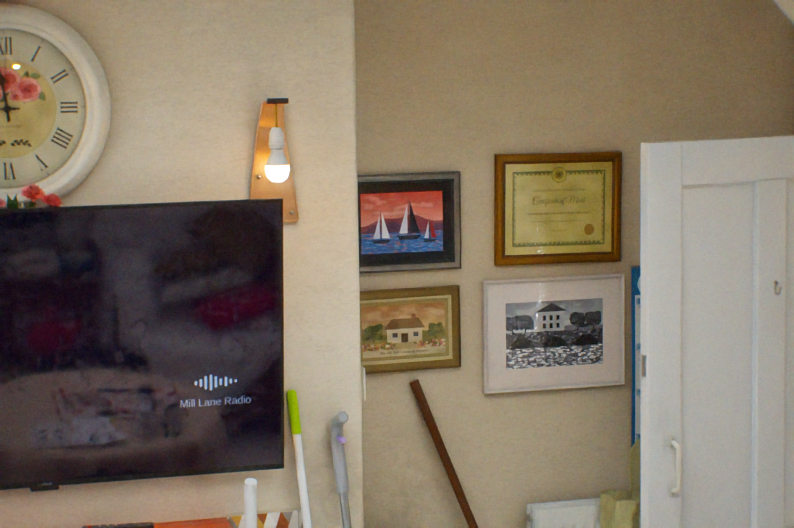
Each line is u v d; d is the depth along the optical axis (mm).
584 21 6118
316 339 5554
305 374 5558
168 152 5391
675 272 5835
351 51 5485
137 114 5358
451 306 6099
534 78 6099
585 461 6286
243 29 5403
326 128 5492
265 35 5420
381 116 5992
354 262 5556
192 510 5522
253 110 5436
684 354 5893
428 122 6031
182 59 5371
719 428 5971
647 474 5874
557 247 6166
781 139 5935
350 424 5607
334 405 5589
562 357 6212
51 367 5272
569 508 6177
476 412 6176
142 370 5335
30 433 5292
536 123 6117
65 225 5208
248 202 5319
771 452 6041
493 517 6231
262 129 5435
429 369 6122
